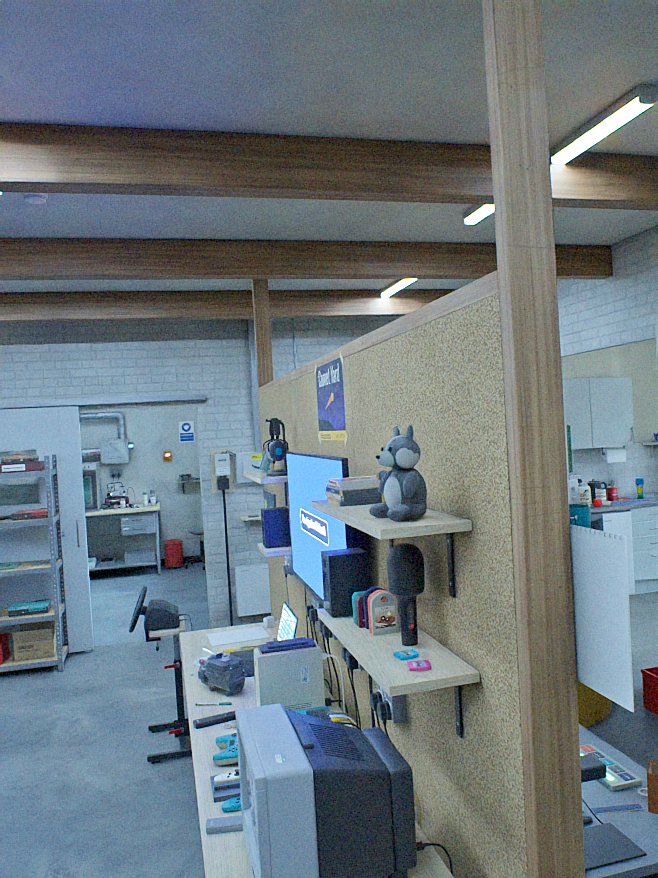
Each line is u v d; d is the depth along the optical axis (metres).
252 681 2.866
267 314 4.417
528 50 1.259
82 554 5.810
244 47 2.071
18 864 2.893
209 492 6.144
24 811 3.318
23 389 5.757
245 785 1.710
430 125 2.699
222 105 2.435
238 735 1.708
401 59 2.191
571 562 1.281
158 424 9.521
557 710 1.272
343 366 2.391
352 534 2.213
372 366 2.071
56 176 2.495
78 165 2.514
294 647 2.444
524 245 1.256
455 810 1.639
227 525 6.182
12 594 5.671
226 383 6.183
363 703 2.393
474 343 1.402
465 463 1.477
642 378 7.279
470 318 1.413
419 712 1.845
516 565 1.286
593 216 4.079
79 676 5.217
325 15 1.930
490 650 1.411
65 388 5.841
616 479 7.185
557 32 2.078
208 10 1.875
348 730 1.719
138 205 3.440
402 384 1.828
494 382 1.329
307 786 1.413
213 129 2.625
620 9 1.970
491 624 1.400
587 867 1.560
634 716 3.989
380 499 1.862
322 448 2.773
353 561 1.956
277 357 6.298
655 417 7.319
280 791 1.399
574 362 7.072
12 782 3.613
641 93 2.432
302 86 2.332
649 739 3.695
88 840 3.049
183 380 6.088
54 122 2.483
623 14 1.996
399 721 1.943
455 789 1.632
